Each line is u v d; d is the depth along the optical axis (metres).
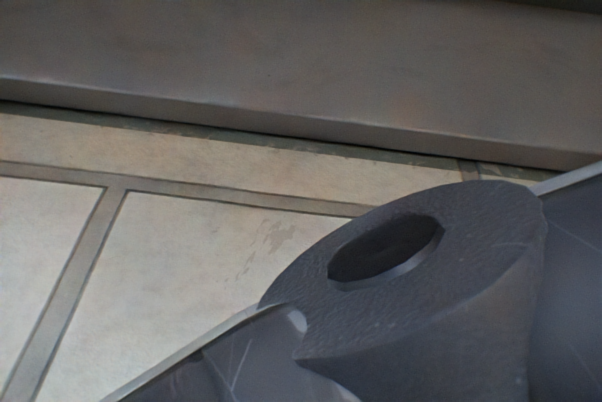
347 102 0.315
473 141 0.306
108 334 0.202
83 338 0.200
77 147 0.284
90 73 0.304
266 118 0.302
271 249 0.245
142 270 0.227
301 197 0.275
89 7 0.369
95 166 0.274
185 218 0.254
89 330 0.203
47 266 0.223
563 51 0.412
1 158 0.270
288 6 0.413
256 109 0.299
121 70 0.311
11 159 0.270
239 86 0.314
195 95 0.300
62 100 0.301
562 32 0.442
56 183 0.261
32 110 0.304
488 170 0.314
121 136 0.295
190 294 0.221
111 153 0.283
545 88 0.360
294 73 0.334
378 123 0.302
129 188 0.265
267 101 0.305
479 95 0.341
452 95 0.337
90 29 0.345
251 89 0.313
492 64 0.379
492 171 0.313
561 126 0.324
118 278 0.223
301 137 0.311
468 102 0.333
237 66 0.331
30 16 0.348
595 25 0.464
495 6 0.469
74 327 0.203
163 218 0.252
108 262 0.228
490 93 0.345
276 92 0.314
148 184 0.269
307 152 0.305
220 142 0.302
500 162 0.316
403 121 0.306
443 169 0.309
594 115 0.340
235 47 0.350
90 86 0.295
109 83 0.299
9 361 0.190
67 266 0.224
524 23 0.447
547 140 0.310
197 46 0.345
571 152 0.307
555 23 0.456
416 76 0.351
